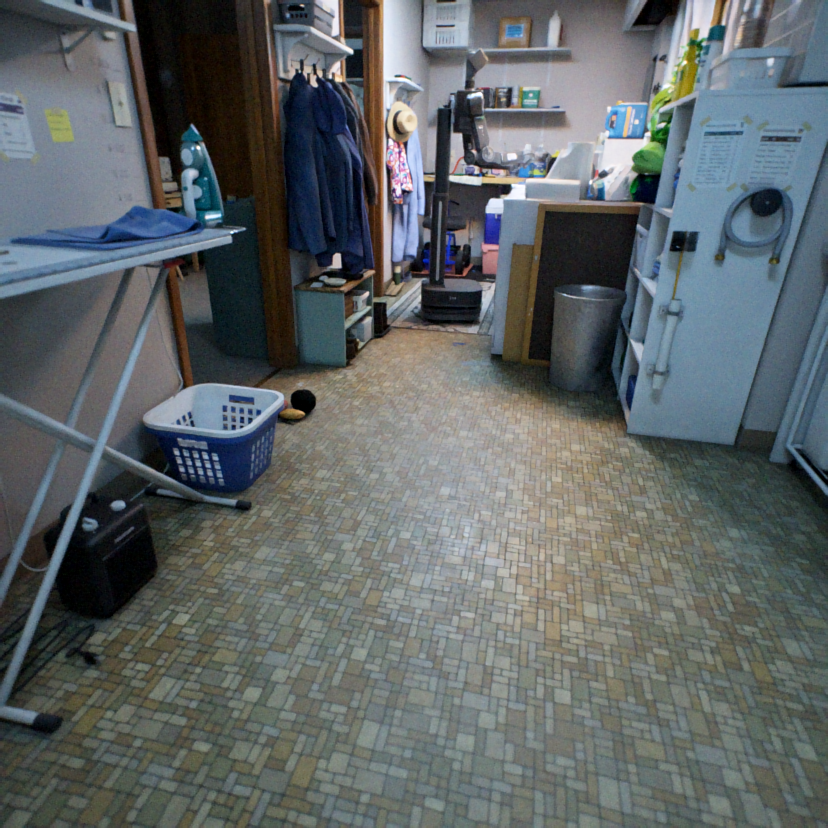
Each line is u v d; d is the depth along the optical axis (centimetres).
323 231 290.0
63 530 131.6
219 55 523.1
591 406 277.3
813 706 127.7
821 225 201.2
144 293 192.2
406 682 129.4
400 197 475.9
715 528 187.2
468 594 155.6
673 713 124.5
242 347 329.8
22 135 143.5
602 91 546.8
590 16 526.6
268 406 216.5
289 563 165.6
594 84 546.0
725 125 198.9
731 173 204.0
